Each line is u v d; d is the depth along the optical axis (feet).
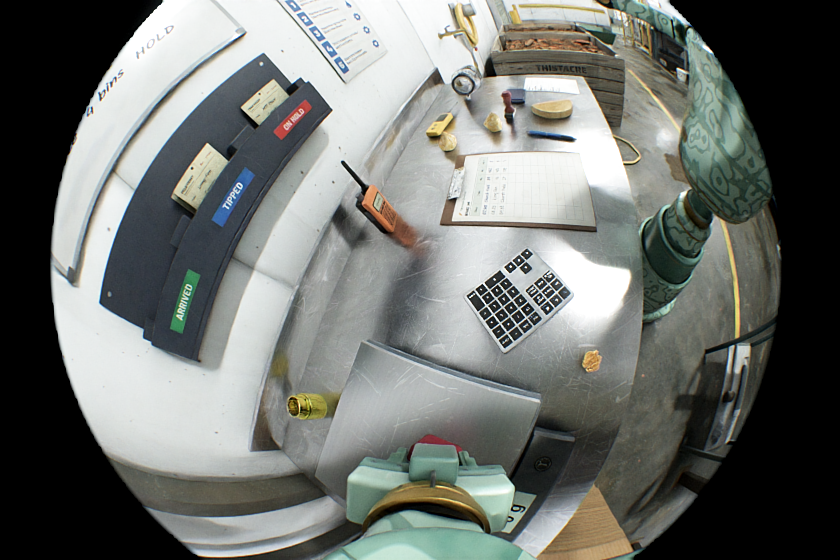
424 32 2.349
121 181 0.365
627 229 0.968
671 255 1.277
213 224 0.890
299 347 1.485
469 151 1.794
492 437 0.720
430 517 0.195
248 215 1.072
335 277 1.732
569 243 1.124
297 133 1.218
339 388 1.339
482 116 1.971
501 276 1.201
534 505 0.497
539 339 0.999
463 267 1.359
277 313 1.508
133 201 0.476
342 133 1.748
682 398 1.418
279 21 0.797
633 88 4.361
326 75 1.409
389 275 1.569
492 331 1.085
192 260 0.803
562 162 1.340
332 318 1.624
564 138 1.422
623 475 1.402
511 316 1.079
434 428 0.833
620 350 0.766
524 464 0.640
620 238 0.976
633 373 0.676
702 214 0.789
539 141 1.528
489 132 1.810
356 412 1.006
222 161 0.907
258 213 1.283
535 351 0.983
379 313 1.469
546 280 1.074
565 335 0.945
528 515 0.473
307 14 0.932
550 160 1.392
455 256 1.415
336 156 1.758
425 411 0.886
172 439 0.550
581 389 0.790
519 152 1.548
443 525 0.178
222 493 0.561
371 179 1.901
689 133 0.526
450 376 0.922
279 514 1.173
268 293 1.431
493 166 1.589
